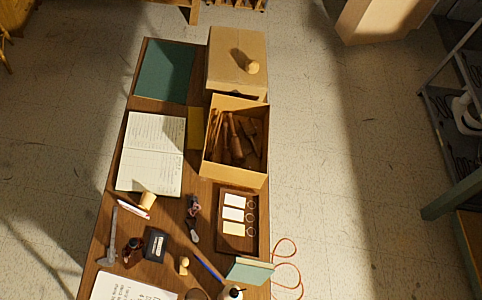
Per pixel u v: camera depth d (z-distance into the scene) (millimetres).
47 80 3101
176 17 3595
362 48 3404
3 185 2551
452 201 2252
